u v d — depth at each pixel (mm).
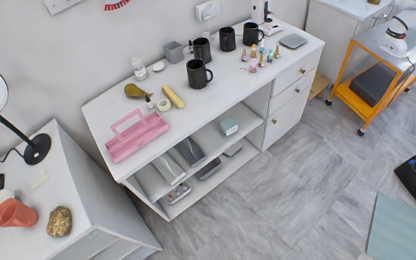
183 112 900
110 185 1252
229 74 1014
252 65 977
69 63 832
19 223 524
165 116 897
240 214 1457
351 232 1263
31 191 687
